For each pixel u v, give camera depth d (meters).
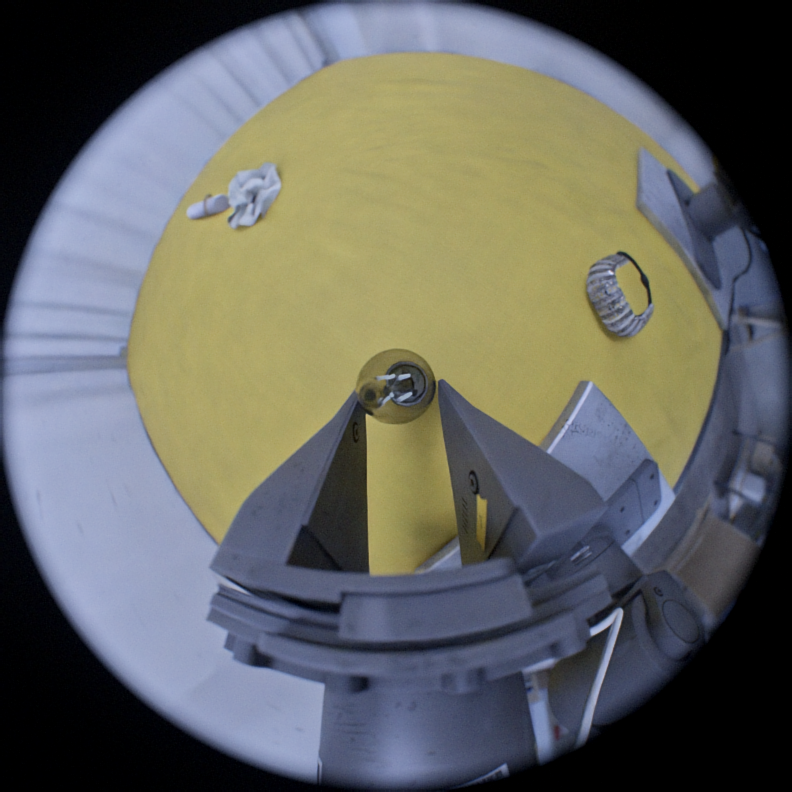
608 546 0.078
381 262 0.140
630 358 0.106
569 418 0.111
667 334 0.090
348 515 0.060
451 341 0.136
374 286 0.143
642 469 0.090
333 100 0.123
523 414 0.131
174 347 0.207
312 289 0.153
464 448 0.066
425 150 0.120
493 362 0.132
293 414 0.165
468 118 0.102
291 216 0.152
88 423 0.135
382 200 0.134
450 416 0.080
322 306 0.152
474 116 0.099
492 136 0.102
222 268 0.175
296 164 0.146
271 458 0.176
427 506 0.150
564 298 0.116
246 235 0.165
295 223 0.151
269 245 0.159
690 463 0.085
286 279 0.157
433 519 0.150
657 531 0.645
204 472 0.209
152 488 0.207
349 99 0.119
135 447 0.227
